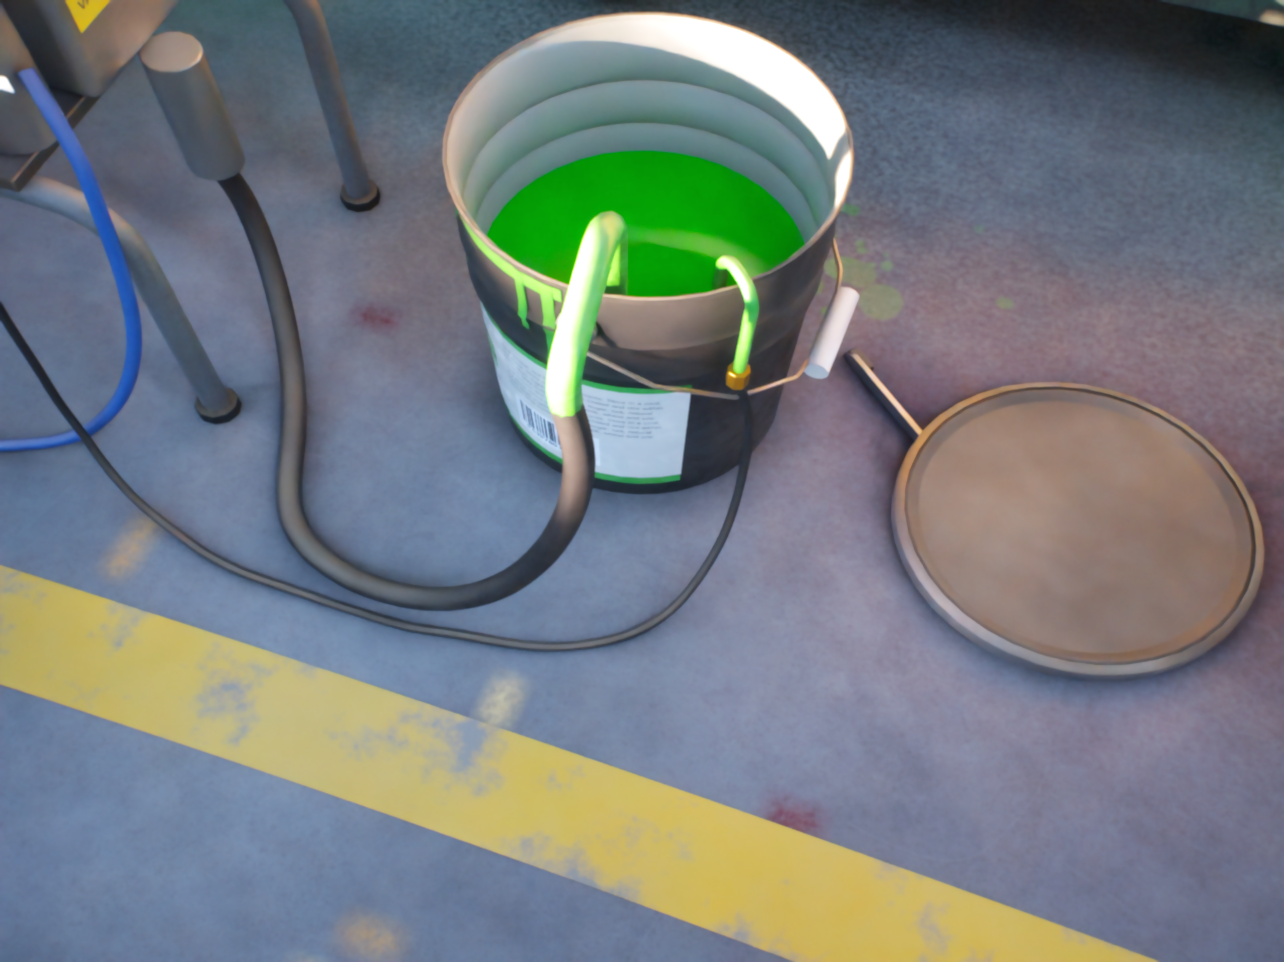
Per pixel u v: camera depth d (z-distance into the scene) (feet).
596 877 3.510
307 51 4.047
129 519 4.027
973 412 4.207
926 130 4.901
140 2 3.436
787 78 3.506
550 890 3.494
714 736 3.711
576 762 3.664
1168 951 3.455
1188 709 3.782
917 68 5.059
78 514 4.033
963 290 4.529
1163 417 4.206
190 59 3.516
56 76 3.373
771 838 3.569
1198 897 3.524
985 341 4.422
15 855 3.527
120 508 4.046
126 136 4.806
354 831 3.564
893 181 4.774
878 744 3.709
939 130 4.901
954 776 3.668
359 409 4.242
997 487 4.081
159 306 3.671
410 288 4.493
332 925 3.444
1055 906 3.502
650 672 3.803
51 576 3.929
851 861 3.544
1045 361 4.384
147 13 3.475
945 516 4.026
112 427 4.191
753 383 3.658
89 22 3.279
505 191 3.799
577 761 3.665
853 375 4.344
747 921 3.462
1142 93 5.003
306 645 3.829
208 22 5.105
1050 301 4.510
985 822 3.607
